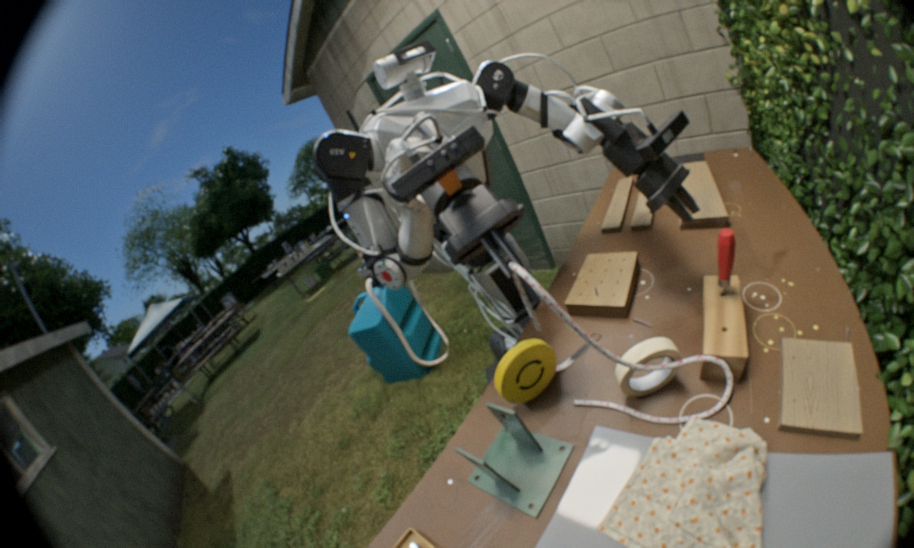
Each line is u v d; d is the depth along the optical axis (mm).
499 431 462
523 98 631
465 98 527
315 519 1035
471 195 382
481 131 578
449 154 313
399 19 1409
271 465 1520
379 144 517
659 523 212
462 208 382
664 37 825
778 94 513
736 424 262
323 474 1350
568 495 315
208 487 1471
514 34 1192
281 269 5153
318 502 1167
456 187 370
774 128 582
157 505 967
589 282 645
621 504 266
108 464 734
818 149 367
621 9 841
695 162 971
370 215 556
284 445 1696
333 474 1331
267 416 2165
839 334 219
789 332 297
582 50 1080
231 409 2631
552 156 1576
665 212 791
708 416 300
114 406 1264
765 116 708
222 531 1011
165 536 774
